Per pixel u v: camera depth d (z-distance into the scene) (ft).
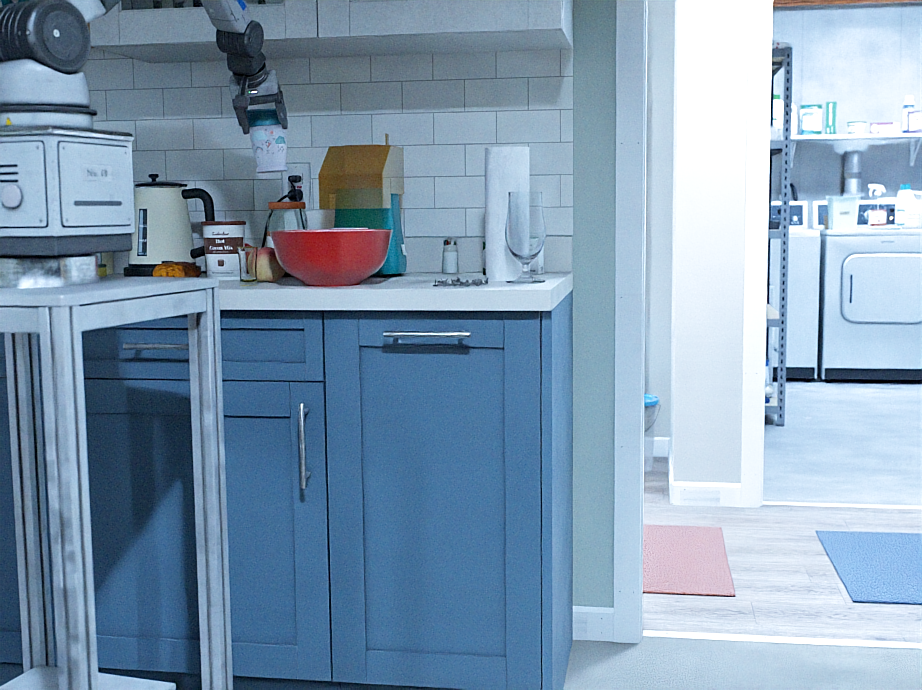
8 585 8.141
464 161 9.161
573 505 9.362
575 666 8.907
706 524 12.851
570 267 9.046
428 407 7.489
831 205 22.677
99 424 7.883
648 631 9.598
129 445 7.865
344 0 8.137
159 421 7.808
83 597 5.423
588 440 9.280
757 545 12.033
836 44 24.686
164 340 7.735
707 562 11.399
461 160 9.164
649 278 16.143
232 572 7.848
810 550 11.837
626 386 9.131
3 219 5.667
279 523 7.751
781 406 18.511
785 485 14.605
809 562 11.439
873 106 24.708
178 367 7.713
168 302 6.045
